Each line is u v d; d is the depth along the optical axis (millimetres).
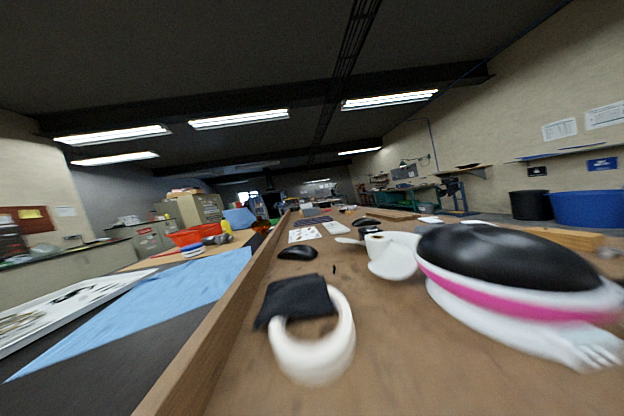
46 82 1415
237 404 107
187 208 3499
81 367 225
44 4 938
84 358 241
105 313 356
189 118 1916
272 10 1137
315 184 7635
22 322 369
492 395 93
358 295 199
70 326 328
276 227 594
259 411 102
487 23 1494
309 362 113
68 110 1766
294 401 104
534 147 1842
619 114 1341
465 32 1554
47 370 229
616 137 1379
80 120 1848
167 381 94
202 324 138
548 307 98
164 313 322
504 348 117
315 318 172
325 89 1960
